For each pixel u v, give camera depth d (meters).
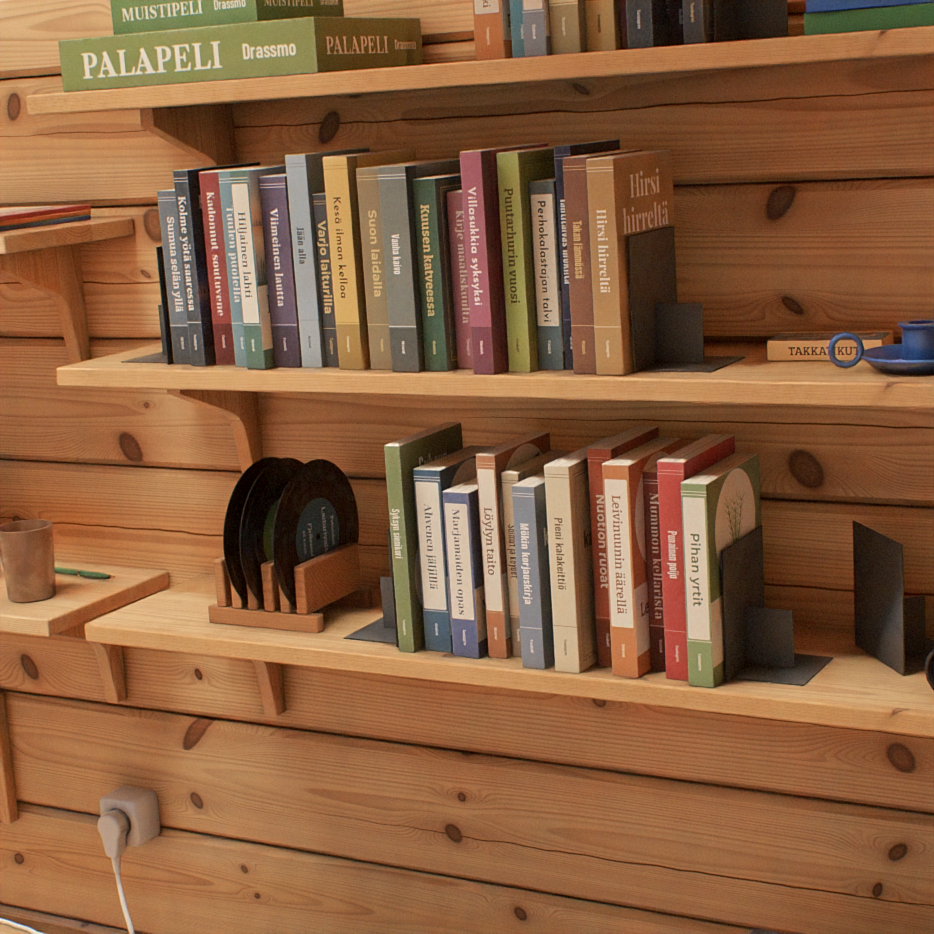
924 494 1.821
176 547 2.308
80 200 2.266
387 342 1.846
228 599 2.055
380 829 2.243
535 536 1.793
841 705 1.665
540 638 1.815
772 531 1.909
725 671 1.757
